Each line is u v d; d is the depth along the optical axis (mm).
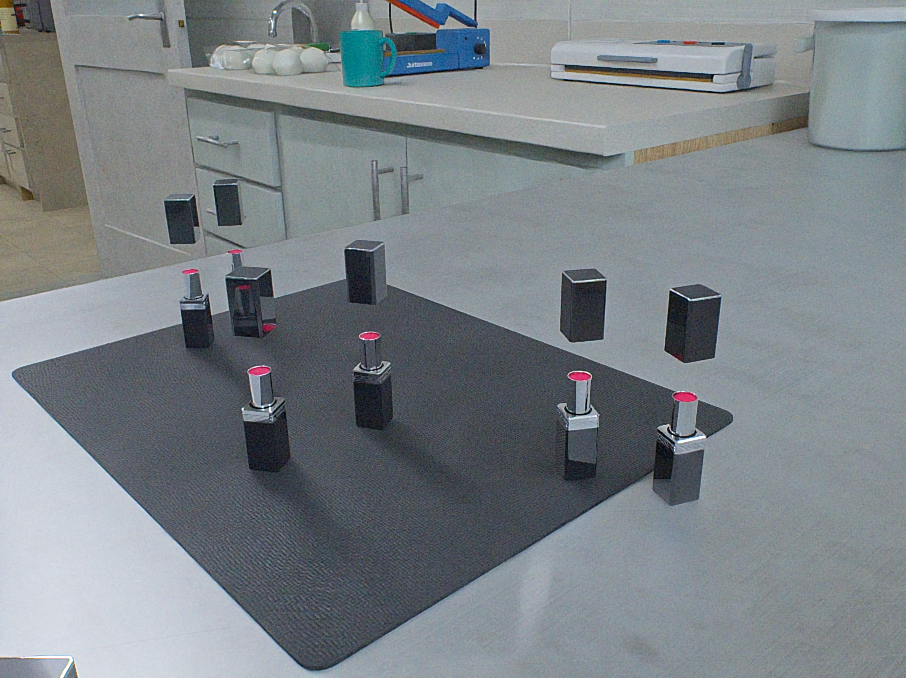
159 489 372
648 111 1182
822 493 363
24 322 573
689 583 310
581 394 359
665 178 972
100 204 3313
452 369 485
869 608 296
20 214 4545
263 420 373
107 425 428
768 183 938
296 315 571
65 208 4652
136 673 273
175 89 2667
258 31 2879
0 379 487
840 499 359
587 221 797
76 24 3003
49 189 4571
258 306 352
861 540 332
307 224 1745
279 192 1826
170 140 2810
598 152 1078
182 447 406
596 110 1201
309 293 613
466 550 327
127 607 303
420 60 1757
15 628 294
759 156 1088
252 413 373
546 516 348
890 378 468
